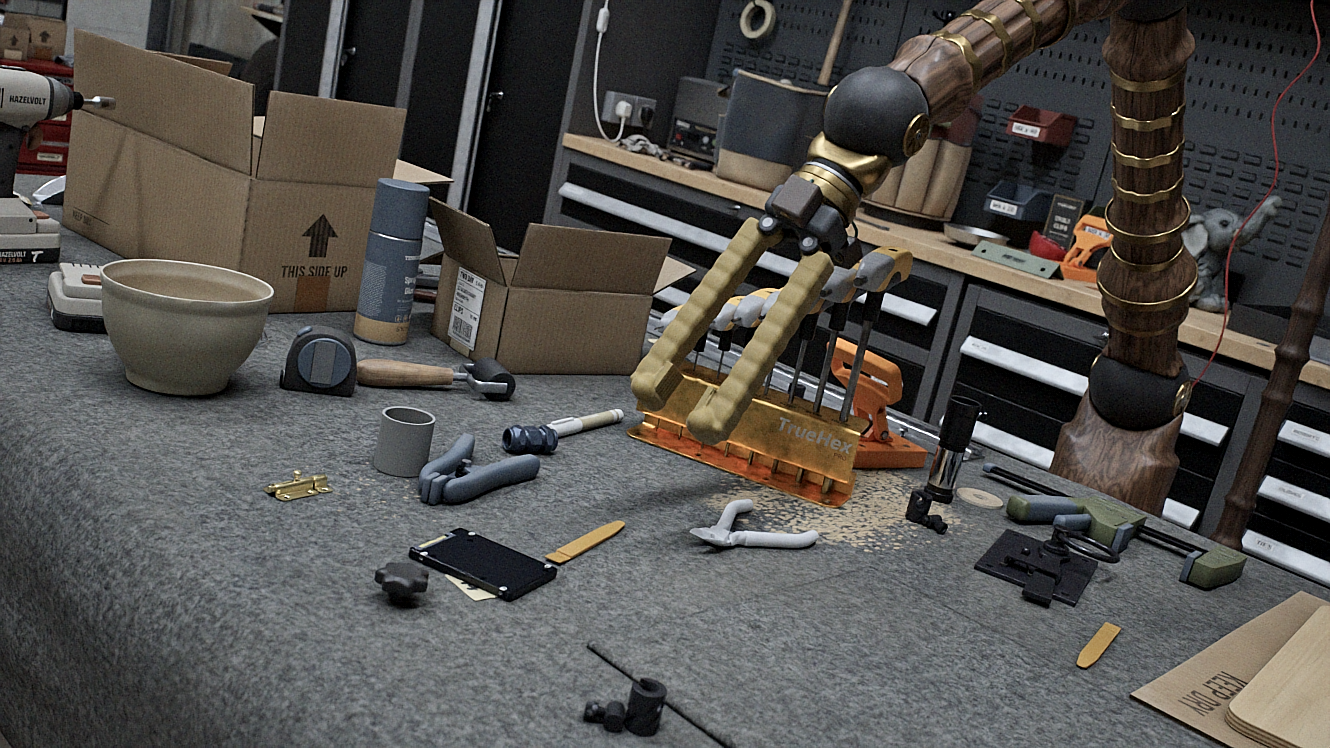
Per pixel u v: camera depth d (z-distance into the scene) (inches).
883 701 35.27
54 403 43.72
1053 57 119.33
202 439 43.56
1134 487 73.18
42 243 60.41
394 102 158.18
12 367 46.19
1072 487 63.08
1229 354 89.41
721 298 43.63
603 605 37.77
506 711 30.82
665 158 133.53
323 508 40.16
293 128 58.42
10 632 39.38
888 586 43.89
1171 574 52.99
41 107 58.48
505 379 55.27
